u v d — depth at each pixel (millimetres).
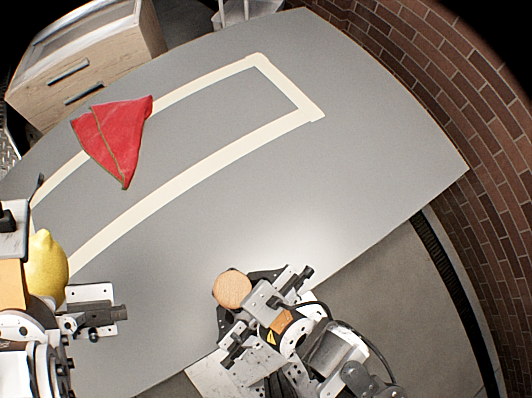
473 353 1254
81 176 554
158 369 500
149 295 519
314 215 540
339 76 591
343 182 550
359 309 1296
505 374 1191
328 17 999
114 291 520
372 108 578
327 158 557
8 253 112
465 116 797
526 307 897
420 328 1281
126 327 510
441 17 537
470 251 1211
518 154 639
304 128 567
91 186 550
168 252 530
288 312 309
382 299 1302
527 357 947
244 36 613
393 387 261
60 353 120
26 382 66
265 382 735
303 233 535
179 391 1242
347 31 1028
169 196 545
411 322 1285
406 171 555
